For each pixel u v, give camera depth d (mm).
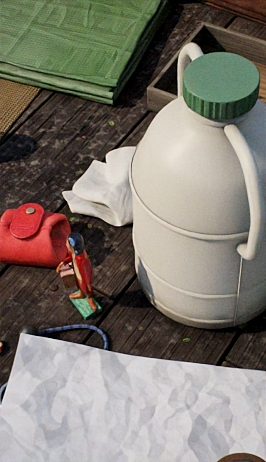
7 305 1044
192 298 941
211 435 912
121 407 939
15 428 919
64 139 1239
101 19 1382
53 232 1086
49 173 1193
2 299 1050
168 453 900
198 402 939
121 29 1362
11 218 1073
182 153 816
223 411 931
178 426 920
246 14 1414
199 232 838
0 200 1162
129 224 1121
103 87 1273
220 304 943
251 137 810
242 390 946
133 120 1259
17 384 957
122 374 966
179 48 1370
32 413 931
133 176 890
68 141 1235
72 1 1422
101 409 938
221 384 953
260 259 892
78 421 930
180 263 894
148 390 951
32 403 940
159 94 1227
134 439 912
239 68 795
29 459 894
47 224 1059
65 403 944
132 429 920
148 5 1403
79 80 1287
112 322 1017
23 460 894
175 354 982
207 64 801
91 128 1252
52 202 1155
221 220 827
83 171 1192
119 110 1276
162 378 961
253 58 1325
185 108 822
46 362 971
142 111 1272
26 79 1311
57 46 1337
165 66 1265
